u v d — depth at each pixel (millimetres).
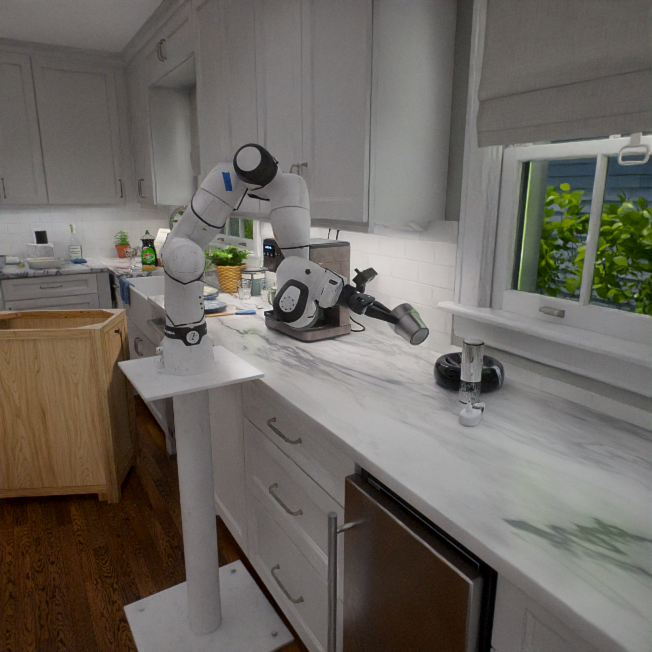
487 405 1333
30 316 2578
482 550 812
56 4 2821
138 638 1699
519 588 756
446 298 1711
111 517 2351
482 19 1438
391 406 1325
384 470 1021
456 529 858
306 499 1436
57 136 3749
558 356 1364
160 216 4543
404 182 1564
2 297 3516
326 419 1249
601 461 1055
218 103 2372
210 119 2507
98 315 2608
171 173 3672
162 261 1408
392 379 1517
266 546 1759
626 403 1241
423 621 954
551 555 781
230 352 1685
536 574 742
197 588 1669
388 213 1558
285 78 1822
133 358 3555
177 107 3599
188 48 2626
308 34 1642
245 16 2034
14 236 4003
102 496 2470
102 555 2105
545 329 1346
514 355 1510
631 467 1032
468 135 1526
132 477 2682
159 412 3026
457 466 1035
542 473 1010
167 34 2895
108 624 1769
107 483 2428
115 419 2434
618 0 1083
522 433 1178
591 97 1149
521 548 796
